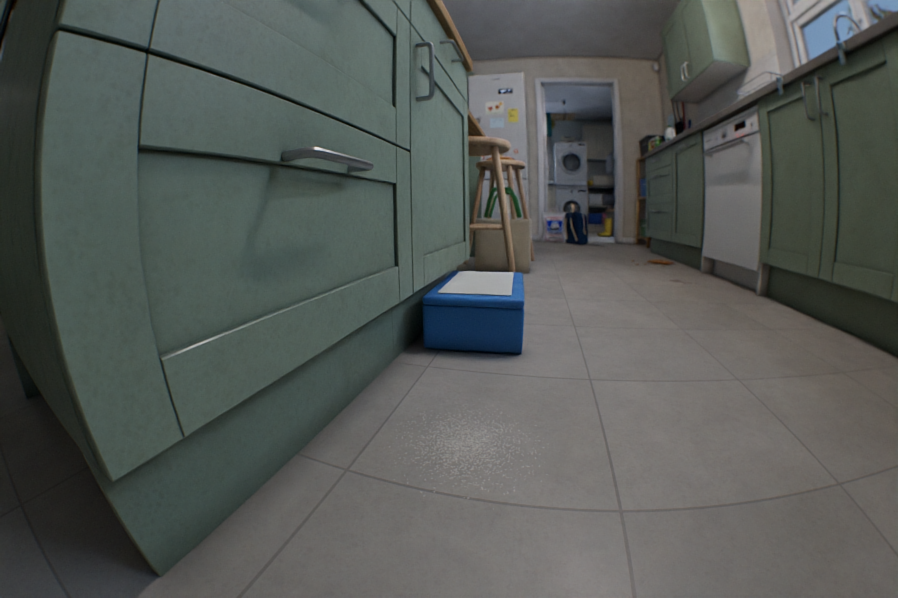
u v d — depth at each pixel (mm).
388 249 573
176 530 202
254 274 286
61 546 142
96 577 134
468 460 395
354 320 456
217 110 219
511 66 3704
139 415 162
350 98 411
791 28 1047
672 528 238
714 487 274
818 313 735
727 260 1367
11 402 313
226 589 182
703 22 1549
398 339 737
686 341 724
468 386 597
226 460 280
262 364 286
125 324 159
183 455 231
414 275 680
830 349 516
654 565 202
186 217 211
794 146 785
